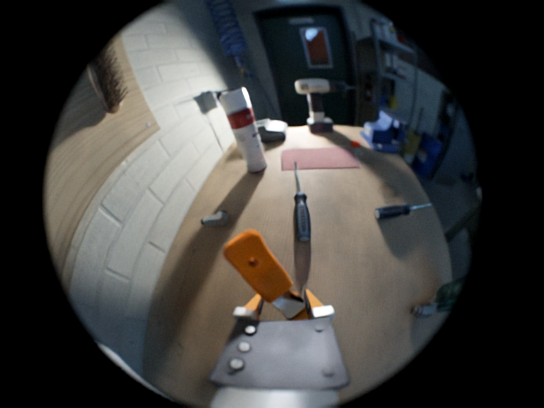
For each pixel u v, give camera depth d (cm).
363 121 109.0
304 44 67.4
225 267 22.6
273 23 50.2
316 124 45.4
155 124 21.5
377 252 16.2
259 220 28.0
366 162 30.8
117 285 11.4
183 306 17.7
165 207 28.8
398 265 12.8
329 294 15.1
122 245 15.7
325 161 34.9
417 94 41.7
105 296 7.3
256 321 6.8
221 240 26.9
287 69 97.7
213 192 38.6
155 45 10.2
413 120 70.1
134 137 17.0
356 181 27.6
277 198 30.7
